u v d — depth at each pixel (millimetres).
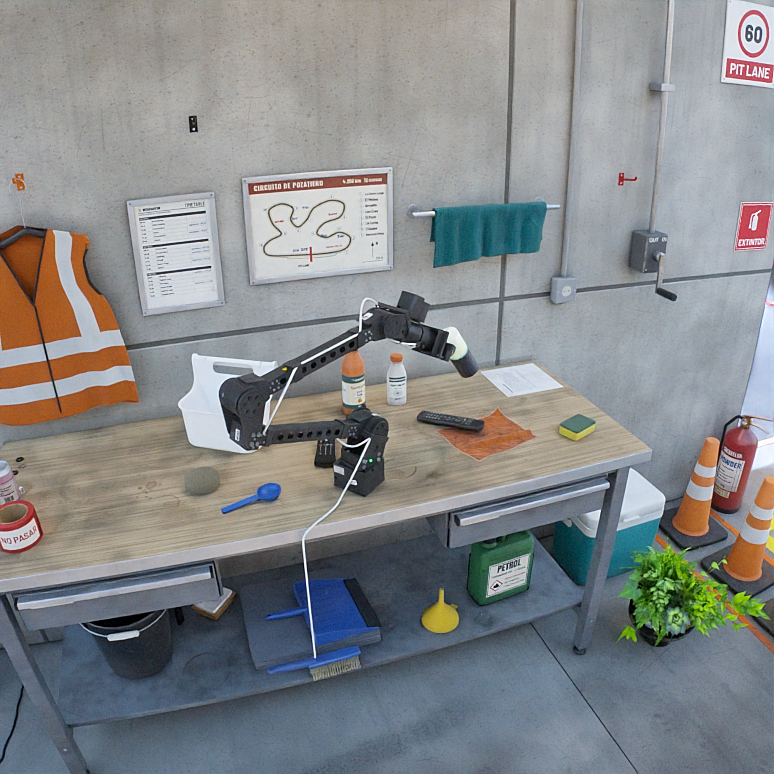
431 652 2175
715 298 2486
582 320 2312
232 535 1447
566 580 2188
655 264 2204
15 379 1704
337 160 1813
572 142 1992
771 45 2085
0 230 1593
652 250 2175
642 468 2745
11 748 1745
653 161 2135
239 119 1683
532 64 1865
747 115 2181
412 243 1988
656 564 2057
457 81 1820
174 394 1944
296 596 2064
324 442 1774
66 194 1616
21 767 1687
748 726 1783
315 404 2025
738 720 1809
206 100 1635
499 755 1786
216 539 1433
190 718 1912
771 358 4392
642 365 2497
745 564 2352
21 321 1648
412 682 2057
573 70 1911
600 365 2425
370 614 2009
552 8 1808
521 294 2188
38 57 1453
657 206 2216
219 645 1946
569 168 2032
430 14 1715
